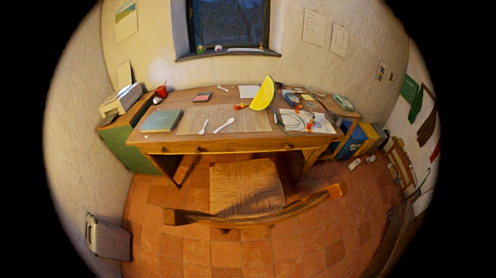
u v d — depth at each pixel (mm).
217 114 661
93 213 349
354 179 1086
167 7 403
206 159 1362
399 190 689
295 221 885
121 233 500
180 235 783
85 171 403
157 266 497
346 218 791
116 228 479
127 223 717
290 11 506
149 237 695
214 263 638
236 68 871
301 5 445
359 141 1022
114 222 587
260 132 566
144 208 895
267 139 556
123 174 958
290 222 884
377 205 743
